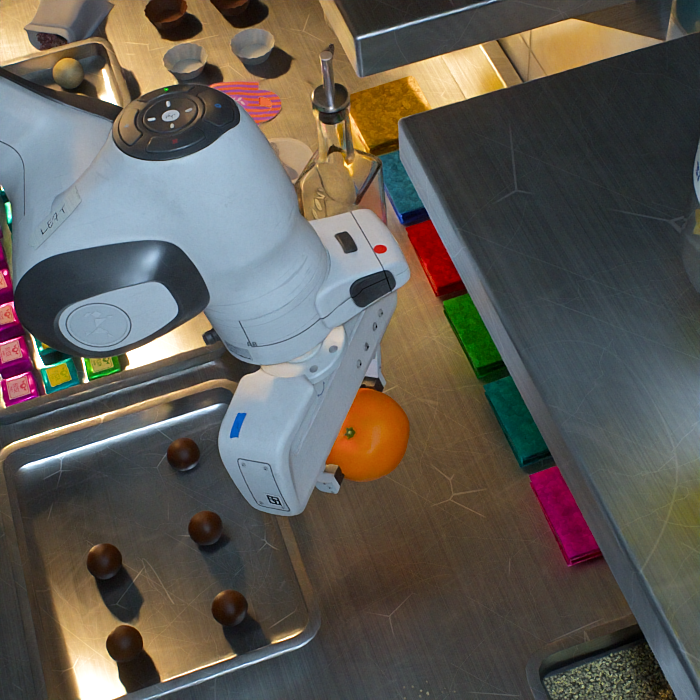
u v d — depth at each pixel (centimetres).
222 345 110.1
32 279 70.8
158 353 113.3
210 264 72.1
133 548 101.8
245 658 92.8
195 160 67.3
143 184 68.1
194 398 107.5
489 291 51.9
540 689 89.4
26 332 115.8
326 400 84.9
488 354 109.3
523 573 98.6
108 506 104.3
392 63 63.7
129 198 68.9
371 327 89.5
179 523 102.9
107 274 69.9
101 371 110.4
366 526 102.0
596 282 51.7
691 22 82.6
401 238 120.0
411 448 106.1
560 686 91.8
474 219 54.2
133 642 94.7
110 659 96.3
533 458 103.7
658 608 43.2
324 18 137.2
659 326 50.2
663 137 56.3
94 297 70.5
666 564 44.1
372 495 103.6
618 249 52.6
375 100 129.1
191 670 95.3
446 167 56.1
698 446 46.8
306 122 130.2
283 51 137.0
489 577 98.6
